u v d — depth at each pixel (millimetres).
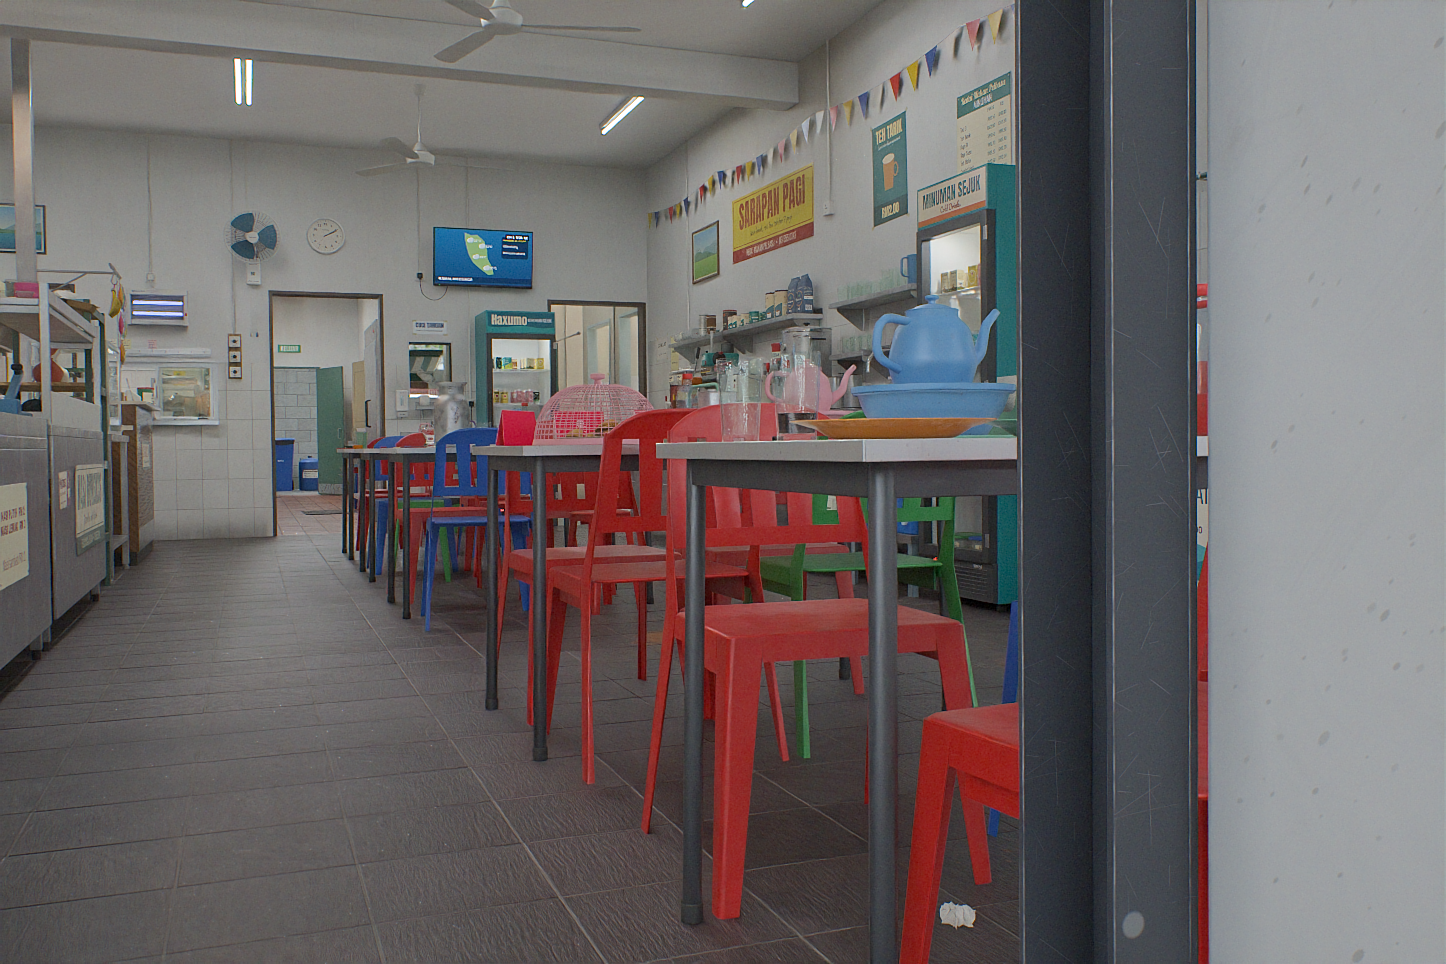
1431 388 522
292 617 5499
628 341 12933
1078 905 726
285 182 10658
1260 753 614
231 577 7252
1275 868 607
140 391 9125
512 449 2986
